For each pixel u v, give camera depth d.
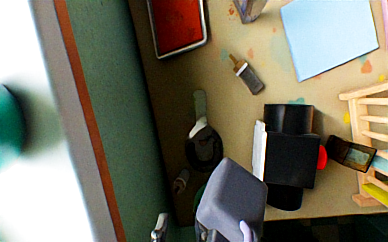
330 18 0.265
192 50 0.343
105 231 0.181
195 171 0.382
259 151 0.277
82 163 0.168
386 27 0.252
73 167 0.161
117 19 0.328
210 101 0.348
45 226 0.187
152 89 0.381
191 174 0.386
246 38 0.312
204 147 0.365
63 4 0.212
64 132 0.158
